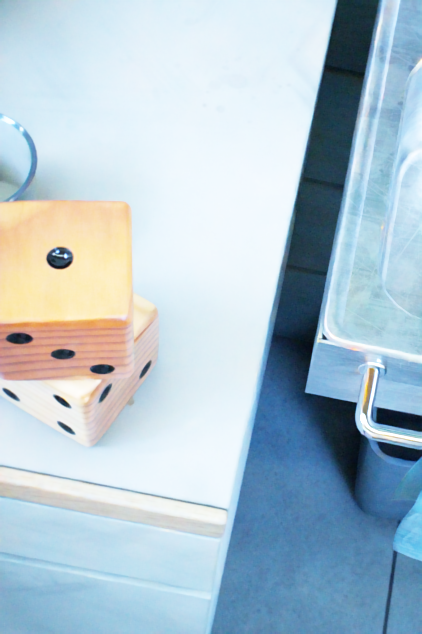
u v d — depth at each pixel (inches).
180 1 43.38
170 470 35.26
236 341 37.46
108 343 30.49
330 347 39.31
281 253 39.14
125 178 39.65
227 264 38.67
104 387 32.81
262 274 38.67
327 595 69.97
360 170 42.27
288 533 71.36
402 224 47.74
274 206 39.91
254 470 72.89
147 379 36.48
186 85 41.71
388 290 46.28
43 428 35.34
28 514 36.75
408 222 47.82
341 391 42.22
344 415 75.32
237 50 42.70
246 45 42.86
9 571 42.81
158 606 43.83
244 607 69.02
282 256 39.24
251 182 40.23
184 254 38.63
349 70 54.11
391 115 43.63
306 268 69.52
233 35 42.99
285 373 76.11
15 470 34.68
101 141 40.19
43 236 30.32
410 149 48.99
